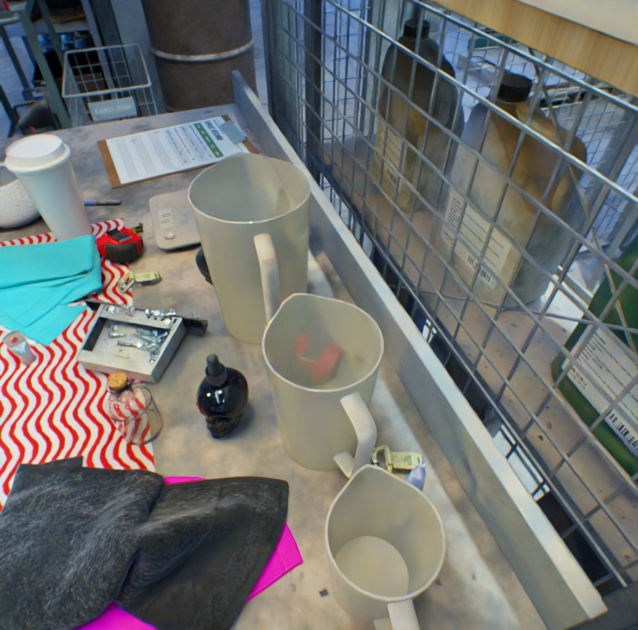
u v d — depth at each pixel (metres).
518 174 0.581
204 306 0.681
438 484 0.494
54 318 0.654
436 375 0.496
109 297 0.693
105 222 0.827
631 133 1.616
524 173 0.581
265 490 0.484
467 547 0.450
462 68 3.829
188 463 0.512
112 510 0.446
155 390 0.579
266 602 0.418
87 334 0.598
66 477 0.489
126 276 0.708
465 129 0.640
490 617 0.409
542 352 0.644
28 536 0.431
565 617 0.370
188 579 0.421
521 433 0.513
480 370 0.623
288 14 0.893
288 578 0.432
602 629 0.442
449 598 0.419
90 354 0.581
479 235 0.671
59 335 0.641
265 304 0.511
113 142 1.035
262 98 3.456
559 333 0.669
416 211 0.883
